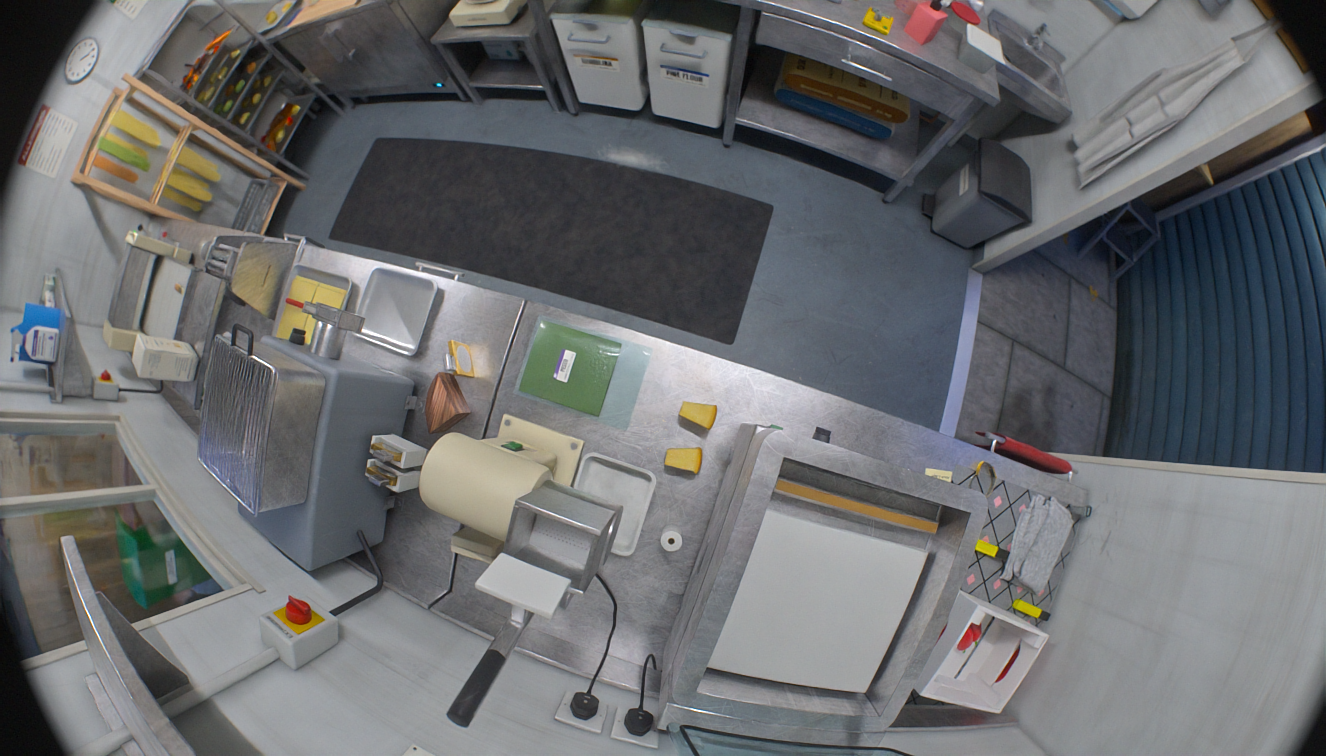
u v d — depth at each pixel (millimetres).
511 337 826
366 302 825
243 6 701
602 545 534
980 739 650
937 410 1708
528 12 1221
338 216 1764
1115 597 590
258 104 1161
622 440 816
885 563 599
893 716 527
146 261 626
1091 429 1698
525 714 550
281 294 826
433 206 1756
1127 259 1506
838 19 855
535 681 649
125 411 518
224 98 1001
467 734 452
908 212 1742
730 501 637
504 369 837
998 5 839
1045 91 896
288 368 471
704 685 556
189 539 443
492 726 492
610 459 780
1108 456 1638
